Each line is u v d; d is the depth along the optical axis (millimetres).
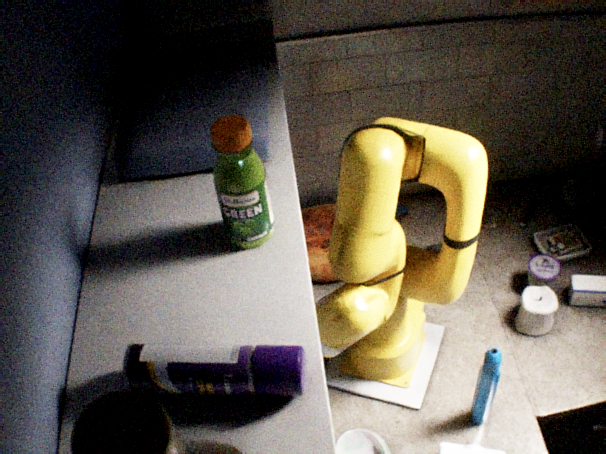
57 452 566
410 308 1161
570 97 1352
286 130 889
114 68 998
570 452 1297
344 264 852
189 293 692
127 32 1116
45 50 682
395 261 893
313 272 1316
